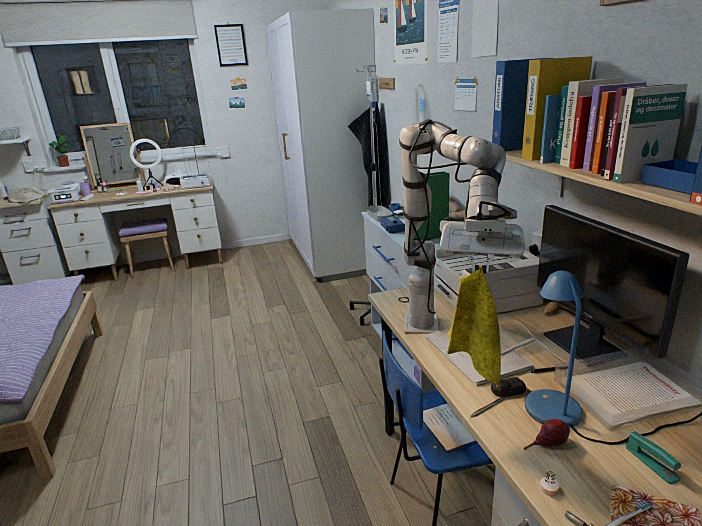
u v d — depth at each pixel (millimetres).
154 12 4026
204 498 2068
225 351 3139
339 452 2268
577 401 1400
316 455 2259
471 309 1212
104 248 4161
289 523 1931
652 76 1405
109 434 2472
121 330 3477
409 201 1578
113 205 4059
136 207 4117
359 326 3337
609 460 1193
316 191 3736
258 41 4347
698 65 1272
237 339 3270
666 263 1298
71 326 2875
